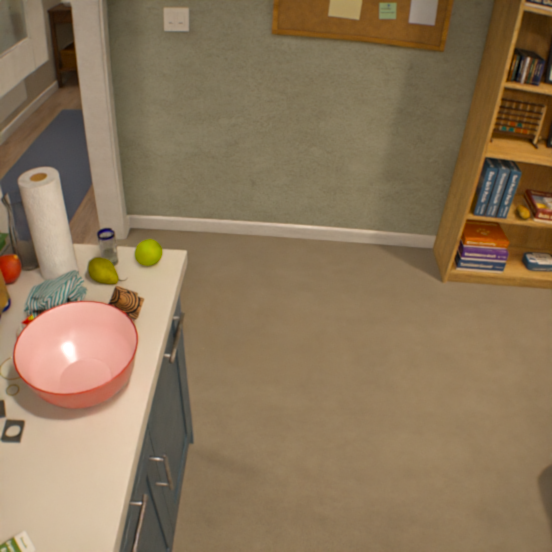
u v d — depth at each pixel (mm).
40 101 4414
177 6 2227
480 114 2341
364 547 1711
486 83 2261
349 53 2358
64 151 3724
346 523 1780
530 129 2404
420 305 2682
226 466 1931
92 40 2207
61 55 4612
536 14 2130
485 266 2760
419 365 2372
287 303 2633
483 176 2433
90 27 2166
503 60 2058
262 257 2898
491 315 2656
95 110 2439
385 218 2958
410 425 2119
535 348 2490
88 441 956
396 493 1879
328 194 2871
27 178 1132
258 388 2224
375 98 2501
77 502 858
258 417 2112
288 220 2990
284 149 2704
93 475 902
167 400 1457
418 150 2674
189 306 2573
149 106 2559
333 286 2752
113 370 1079
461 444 2054
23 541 776
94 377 1066
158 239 2966
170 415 1514
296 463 1960
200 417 2092
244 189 2867
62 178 3422
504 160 2467
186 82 2475
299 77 2447
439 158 2697
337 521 1785
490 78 2211
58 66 4604
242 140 2677
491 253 2709
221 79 2463
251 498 1837
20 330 1084
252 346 2403
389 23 2240
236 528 1743
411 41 2289
